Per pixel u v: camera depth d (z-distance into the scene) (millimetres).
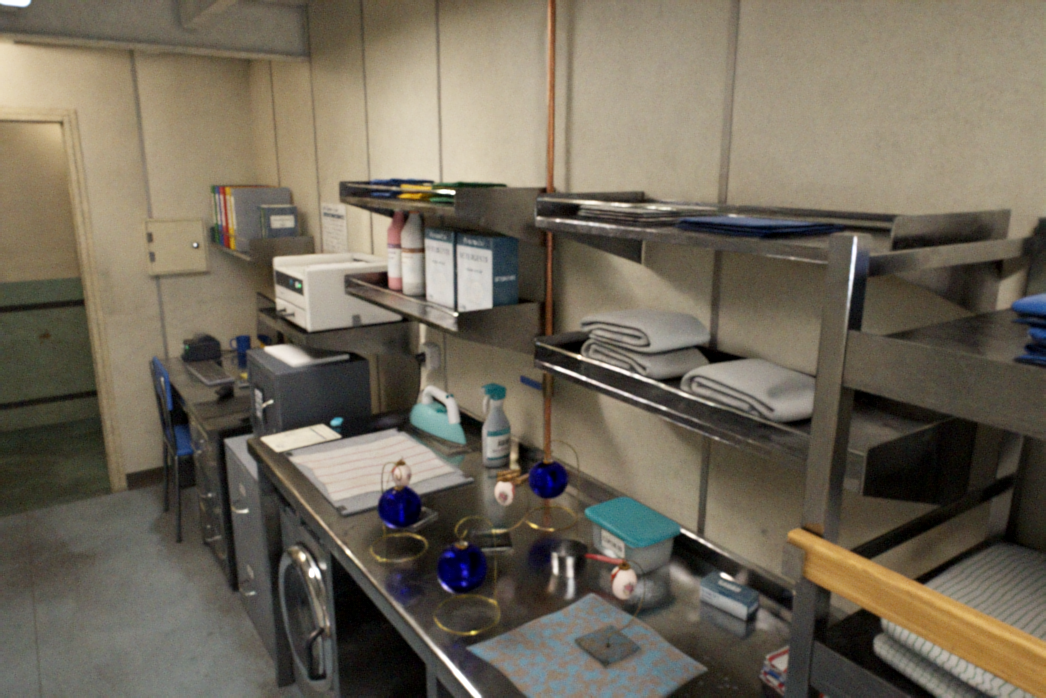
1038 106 1032
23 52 3529
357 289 2460
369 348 2657
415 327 2743
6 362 4730
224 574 3219
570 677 1301
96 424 5089
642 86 1650
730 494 1597
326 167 3317
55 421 4950
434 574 1626
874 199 1244
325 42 3131
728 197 1495
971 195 1119
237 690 2608
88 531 3718
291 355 2755
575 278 1941
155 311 4077
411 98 2560
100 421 5099
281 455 2277
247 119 4144
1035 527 1107
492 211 1858
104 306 3933
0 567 3386
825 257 993
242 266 4287
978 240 1036
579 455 2031
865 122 1240
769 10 1361
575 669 1321
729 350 1546
